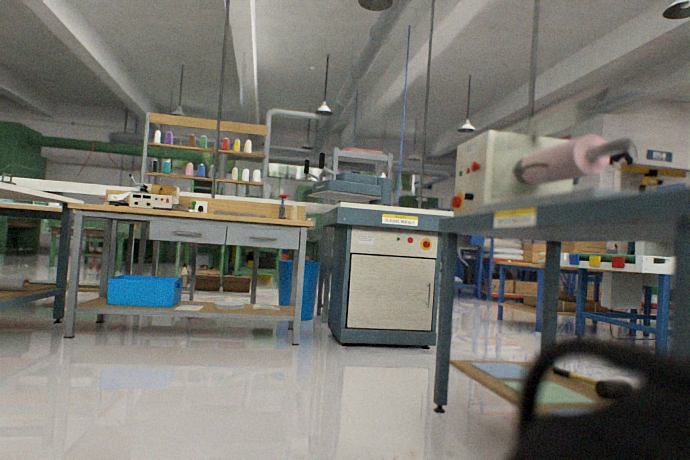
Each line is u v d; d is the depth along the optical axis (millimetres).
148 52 8391
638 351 458
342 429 1595
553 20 6302
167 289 2913
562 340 557
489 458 1446
